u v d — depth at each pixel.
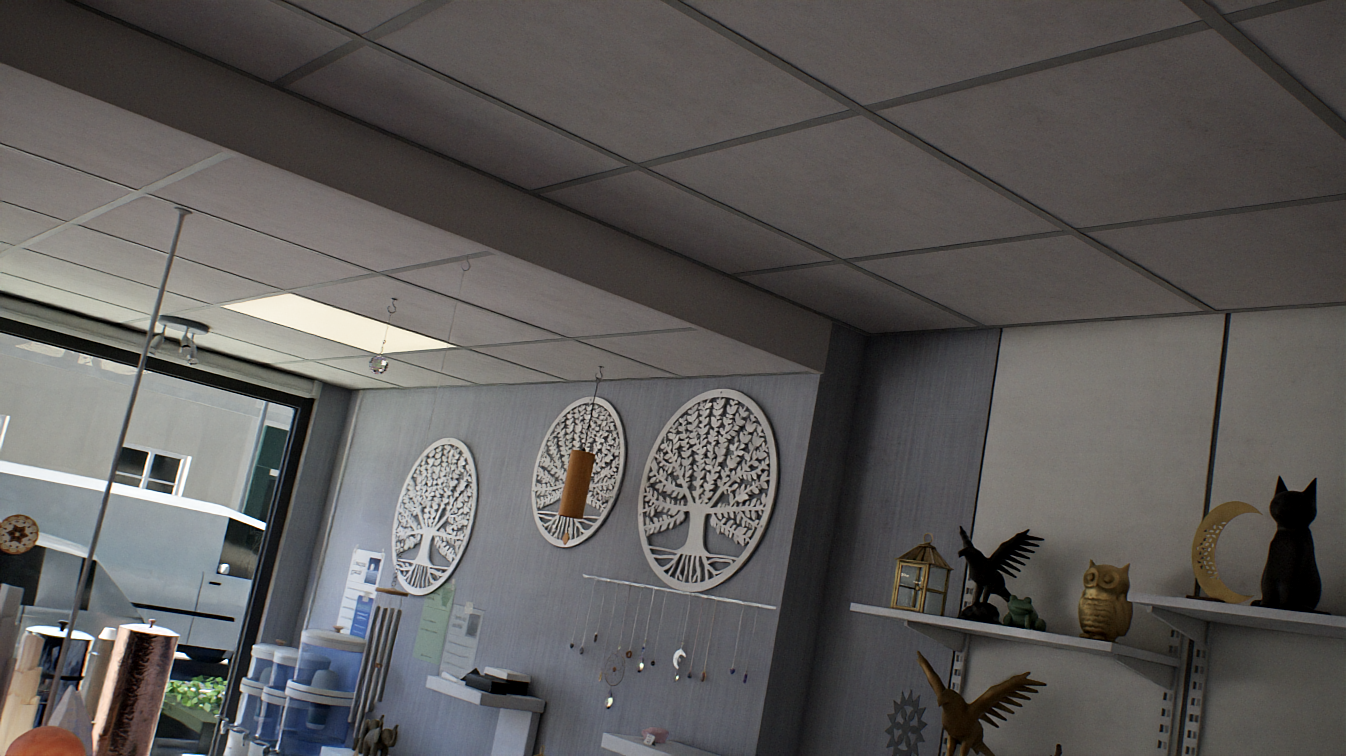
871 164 2.290
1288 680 2.443
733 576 3.476
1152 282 2.637
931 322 3.273
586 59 2.075
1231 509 2.492
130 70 2.307
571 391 4.322
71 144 2.601
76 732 3.097
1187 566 2.656
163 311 4.492
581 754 3.776
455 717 4.345
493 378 4.580
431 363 4.509
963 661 3.004
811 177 2.411
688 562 3.623
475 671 4.130
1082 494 2.890
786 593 3.325
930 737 3.033
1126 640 2.717
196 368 5.189
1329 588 2.429
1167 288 2.650
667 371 3.811
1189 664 2.604
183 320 4.553
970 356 3.240
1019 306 2.985
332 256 3.153
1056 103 1.912
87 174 2.807
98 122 2.416
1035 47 1.755
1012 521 3.015
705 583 3.538
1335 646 2.394
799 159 2.332
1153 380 2.828
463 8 1.974
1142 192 2.183
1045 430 3.010
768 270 3.077
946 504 3.177
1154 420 2.801
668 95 2.156
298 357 4.967
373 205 2.616
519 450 4.476
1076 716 2.759
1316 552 2.465
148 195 2.889
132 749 4.806
